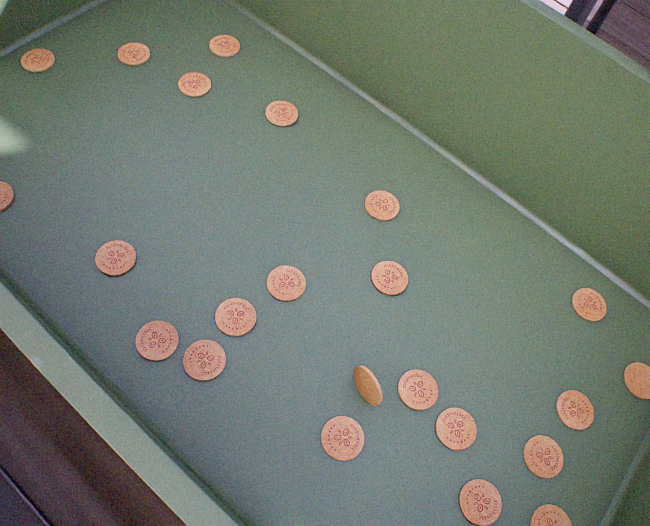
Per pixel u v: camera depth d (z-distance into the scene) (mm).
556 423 524
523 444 510
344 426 494
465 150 648
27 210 558
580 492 495
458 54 575
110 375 491
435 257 596
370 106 690
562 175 581
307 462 478
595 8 1233
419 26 585
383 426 502
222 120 648
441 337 552
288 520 453
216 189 600
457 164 662
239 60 698
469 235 616
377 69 660
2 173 575
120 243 550
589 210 585
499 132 601
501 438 510
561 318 580
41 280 524
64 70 654
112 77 658
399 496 474
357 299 559
